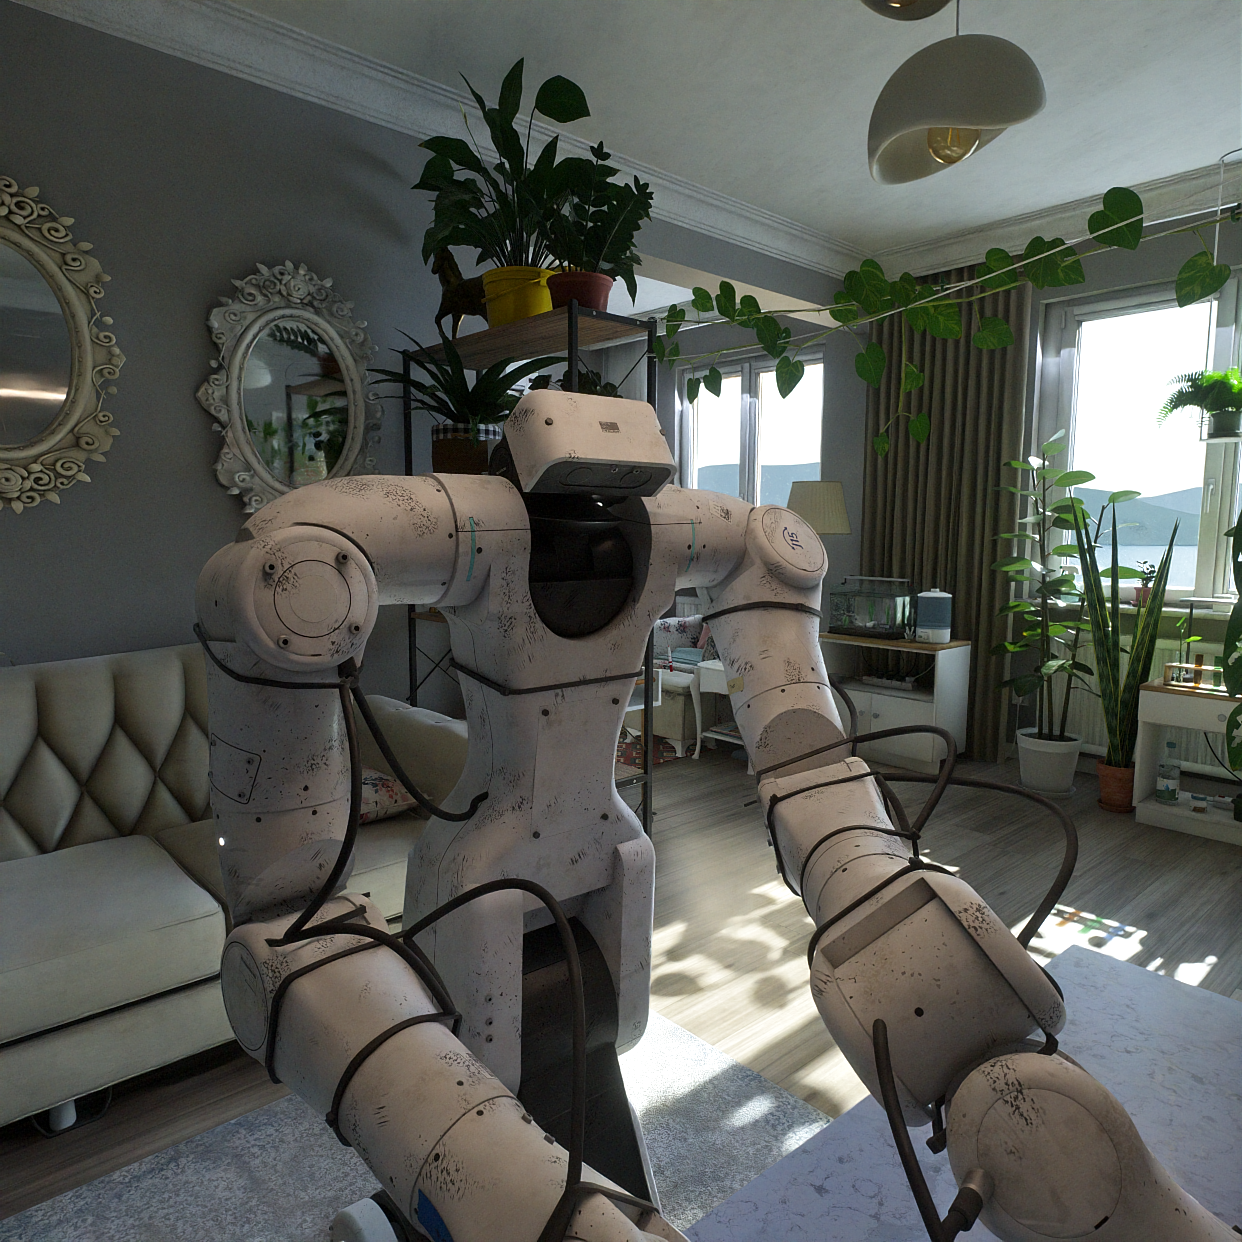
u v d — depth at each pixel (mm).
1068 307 4398
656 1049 2054
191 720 2461
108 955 1702
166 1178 1642
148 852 2134
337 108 2779
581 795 753
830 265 4544
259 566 532
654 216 3727
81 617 2435
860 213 4054
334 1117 502
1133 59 2711
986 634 4493
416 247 3011
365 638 578
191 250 2539
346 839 523
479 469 2864
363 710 601
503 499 654
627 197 2295
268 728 566
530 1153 443
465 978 712
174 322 2526
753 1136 1762
